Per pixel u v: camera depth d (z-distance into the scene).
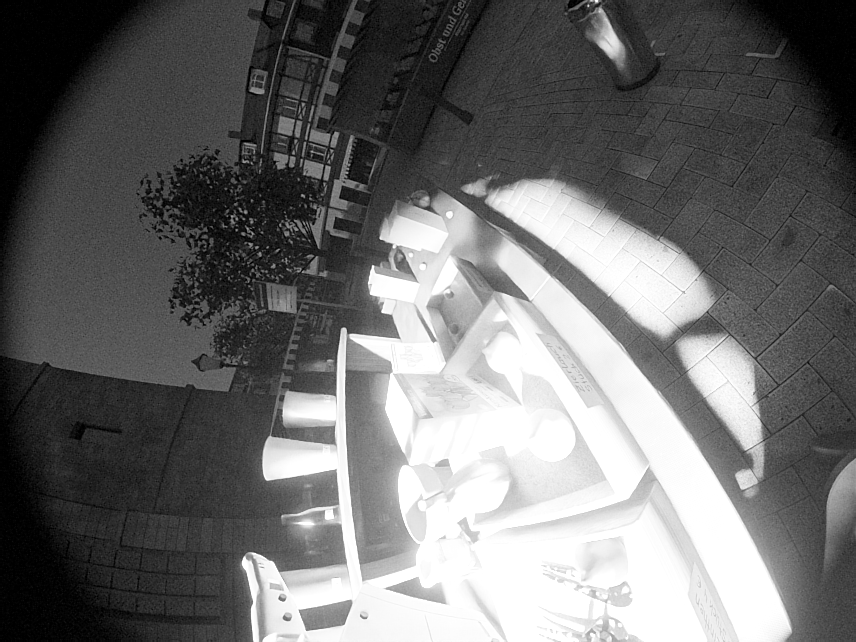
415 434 0.192
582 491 0.170
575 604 0.134
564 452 0.180
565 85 0.959
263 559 0.083
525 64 1.286
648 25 0.406
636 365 0.185
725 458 0.369
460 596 0.335
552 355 0.211
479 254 0.450
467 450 0.232
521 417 0.263
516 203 1.384
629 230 0.735
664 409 0.150
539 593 0.173
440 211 0.668
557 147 1.063
